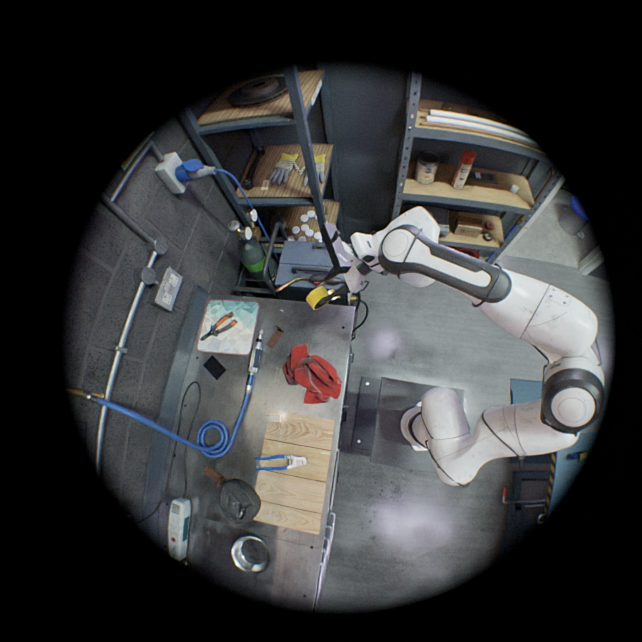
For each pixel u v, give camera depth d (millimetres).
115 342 685
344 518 1567
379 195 1600
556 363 382
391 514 1550
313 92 777
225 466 889
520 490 1450
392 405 966
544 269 1948
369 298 2007
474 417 1679
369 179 1485
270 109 755
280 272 1207
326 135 1232
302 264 1211
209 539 812
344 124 1158
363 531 1532
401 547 1479
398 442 925
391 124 1122
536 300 366
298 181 1157
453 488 1559
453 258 406
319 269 1137
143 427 816
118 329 692
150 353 834
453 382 1762
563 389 323
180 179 769
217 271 1188
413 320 1921
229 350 1019
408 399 967
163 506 857
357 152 1312
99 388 634
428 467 889
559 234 2036
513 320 394
